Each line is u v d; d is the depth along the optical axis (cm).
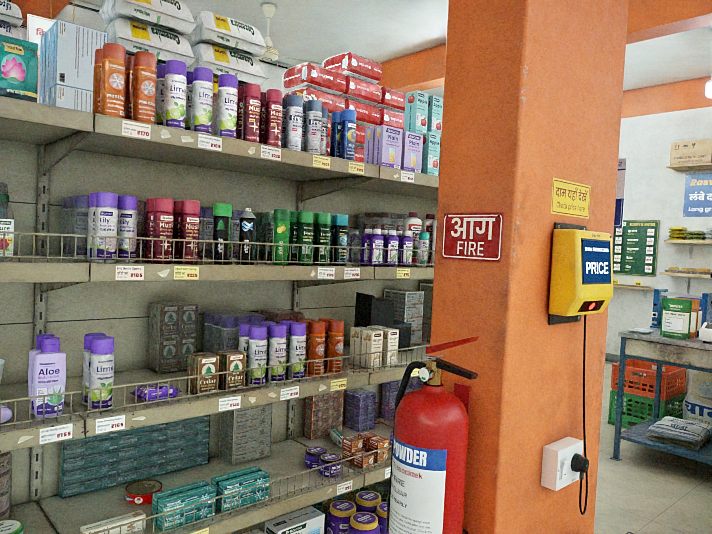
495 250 111.6
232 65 215.3
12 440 115.7
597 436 139.6
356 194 232.8
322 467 182.2
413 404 106.8
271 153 153.4
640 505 292.5
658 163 650.5
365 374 182.8
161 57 197.1
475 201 115.5
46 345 123.3
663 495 306.3
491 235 112.3
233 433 187.4
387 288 248.6
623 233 677.9
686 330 332.9
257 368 156.7
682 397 428.0
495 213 111.6
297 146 161.9
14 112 112.4
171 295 181.7
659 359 337.8
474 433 115.2
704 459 320.1
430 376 107.9
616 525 269.5
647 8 412.1
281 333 164.8
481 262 114.3
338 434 213.5
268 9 479.4
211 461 190.4
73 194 160.2
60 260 132.9
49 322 158.1
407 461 105.9
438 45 559.3
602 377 139.5
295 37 556.3
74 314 162.4
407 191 232.0
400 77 597.7
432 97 209.8
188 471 181.4
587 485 129.4
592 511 140.4
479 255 114.4
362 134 262.7
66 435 122.6
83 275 123.0
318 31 537.6
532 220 113.1
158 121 141.0
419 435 104.5
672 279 638.2
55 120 117.4
